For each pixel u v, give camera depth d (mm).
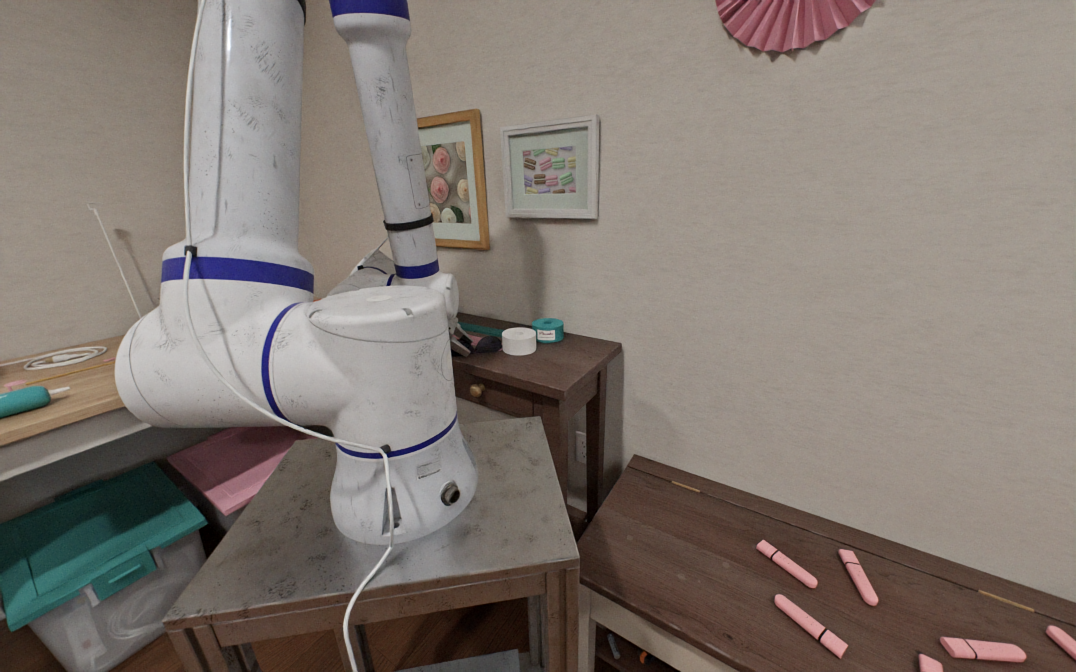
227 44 479
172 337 433
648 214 956
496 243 1234
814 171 763
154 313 460
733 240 872
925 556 815
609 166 974
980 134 636
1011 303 671
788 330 864
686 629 688
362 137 1427
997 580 762
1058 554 730
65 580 966
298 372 428
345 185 1559
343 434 461
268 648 1094
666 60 844
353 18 557
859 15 671
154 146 1350
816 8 692
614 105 927
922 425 784
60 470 1285
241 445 1489
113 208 1292
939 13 623
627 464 1110
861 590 737
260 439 1524
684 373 1022
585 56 931
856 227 753
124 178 1302
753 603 729
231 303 443
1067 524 711
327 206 1665
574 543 473
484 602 458
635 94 896
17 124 1112
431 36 1146
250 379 428
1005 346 690
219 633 413
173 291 437
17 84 1101
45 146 1158
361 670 832
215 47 477
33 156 1143
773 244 834
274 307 467
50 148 1166
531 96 1032
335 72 1407
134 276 1359
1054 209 617
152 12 1297
